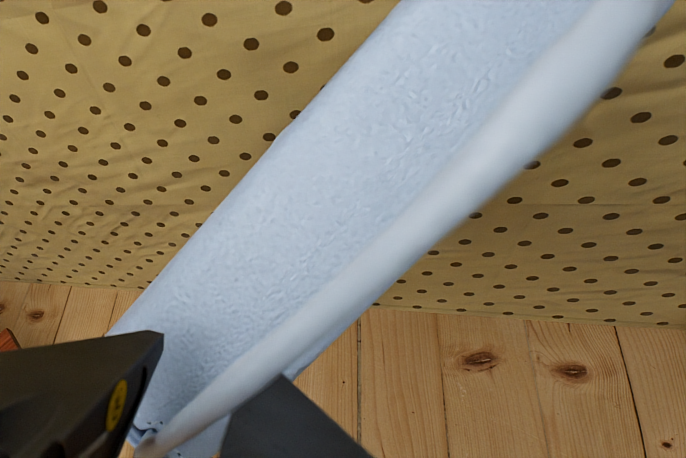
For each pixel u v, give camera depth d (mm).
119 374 85
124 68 272
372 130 112
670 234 284
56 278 591
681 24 182
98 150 345
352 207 113
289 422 76
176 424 79
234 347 122
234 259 123
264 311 120
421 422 400
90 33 256
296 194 118
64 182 393
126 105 298
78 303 585
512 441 373
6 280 642
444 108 107
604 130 234
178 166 340
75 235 474
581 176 263
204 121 295
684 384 352
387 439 402
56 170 380
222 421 123
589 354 386
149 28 245
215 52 249
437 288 404
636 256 310
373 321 458
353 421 417
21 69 292
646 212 274
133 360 92
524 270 352
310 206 117
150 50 257
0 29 268
